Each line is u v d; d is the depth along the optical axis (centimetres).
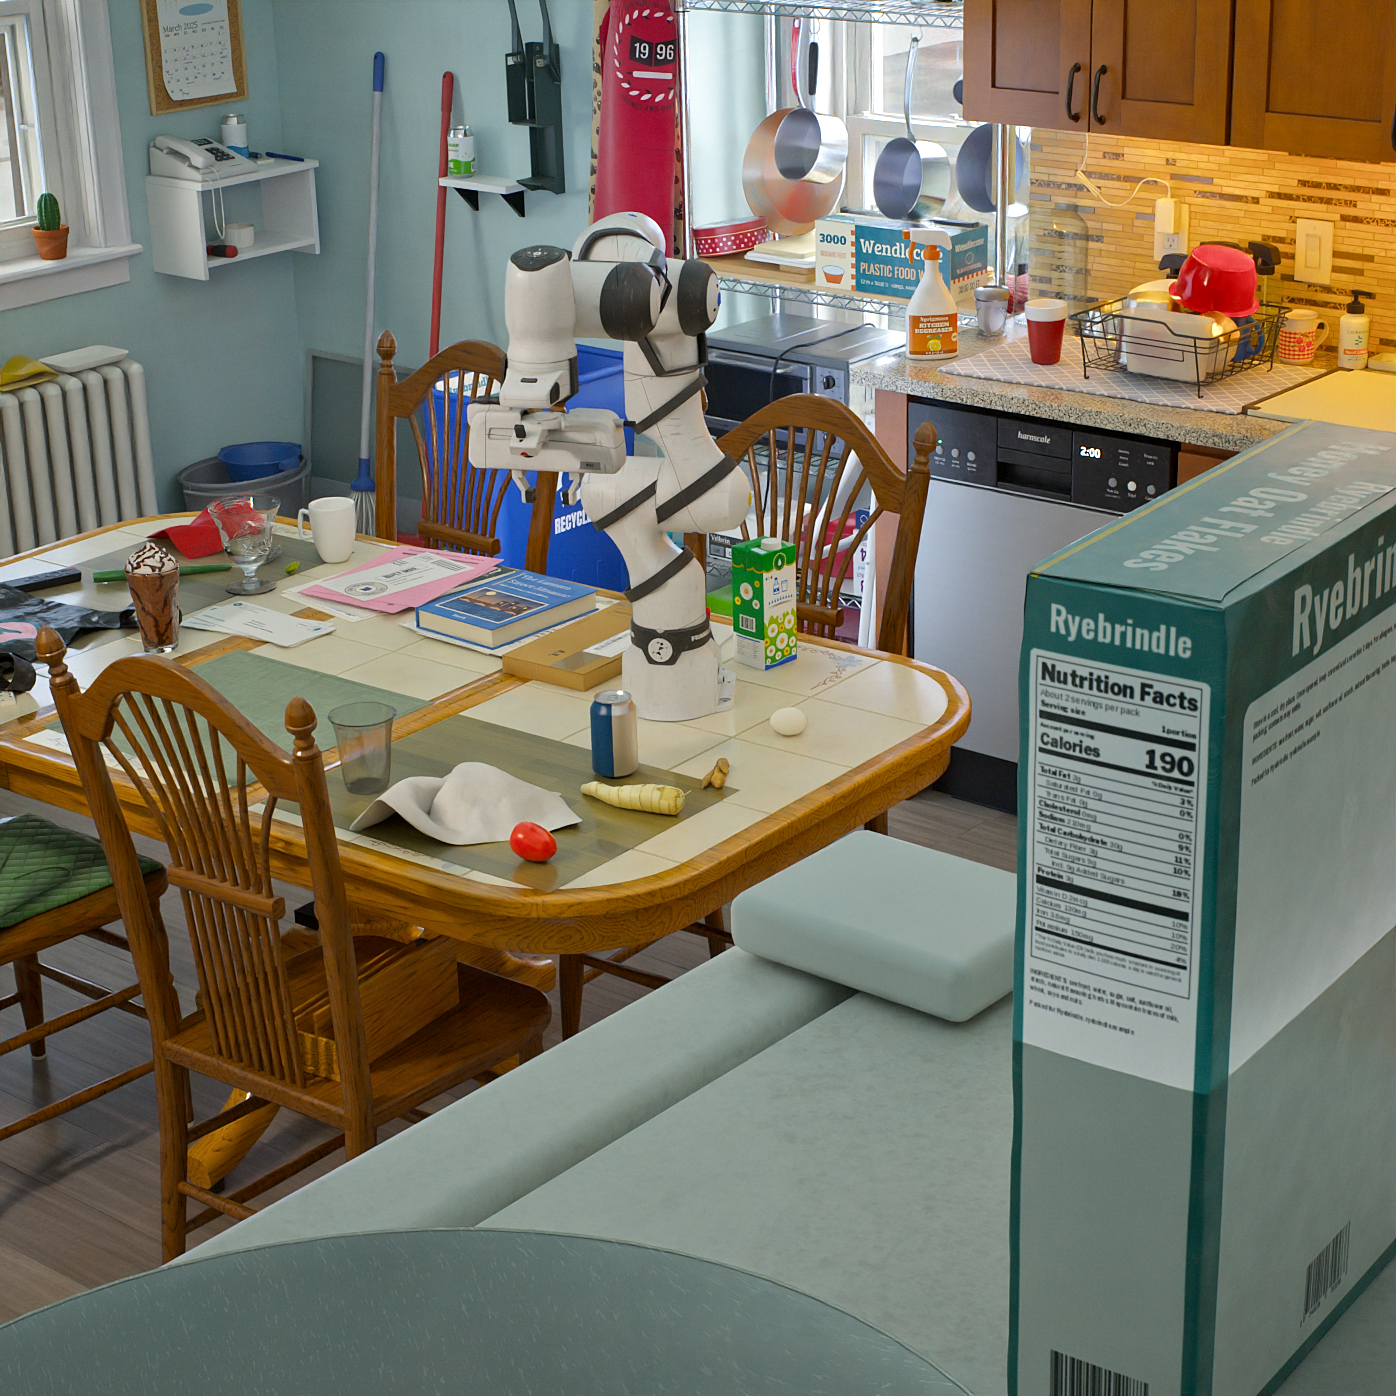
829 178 623.1
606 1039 110.7
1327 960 83.5
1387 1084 90.3
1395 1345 89.6
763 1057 109.0
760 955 116.2
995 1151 101.8
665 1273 69.2
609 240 367.3
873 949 111.8
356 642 451.7
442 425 608.6
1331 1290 89.7
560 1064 108.9
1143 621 74.4
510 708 421.7
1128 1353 82.4
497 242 699.5
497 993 399.5
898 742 404.9
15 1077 474.6
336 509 486.1
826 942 113.2
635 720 392.6
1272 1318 85.7
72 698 365.9
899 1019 111.7
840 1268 94.7
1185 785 75.2
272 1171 414.6
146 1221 429.7
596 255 367.8
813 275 629.6
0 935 421.8
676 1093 107.8
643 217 378.8
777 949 115.1
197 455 739.8
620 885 360.3
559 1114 105.1
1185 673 74.1
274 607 469.3
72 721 368.2
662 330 388.2
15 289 681.3
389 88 708.0
